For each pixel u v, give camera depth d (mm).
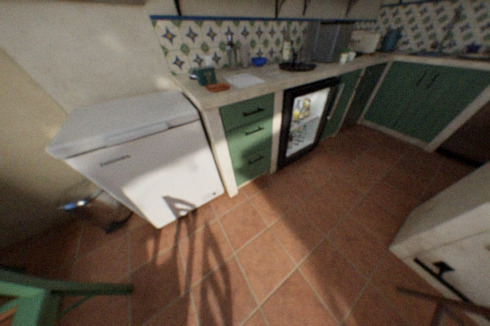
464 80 1330
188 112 738
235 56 1065
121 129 618
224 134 874
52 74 752
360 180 1426
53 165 943
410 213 1146
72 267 935
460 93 1376
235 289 843
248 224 1123
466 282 698
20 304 495
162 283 868
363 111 2125
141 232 1091
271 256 962
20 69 693
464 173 1471
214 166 1059
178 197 1015
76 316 772
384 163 1599
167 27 892
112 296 829
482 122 1343
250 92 784
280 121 1119
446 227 676
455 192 810
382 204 1230
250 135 1002
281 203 1252
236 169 1120
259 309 781
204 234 1073
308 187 1375
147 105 808
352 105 1745
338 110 1596
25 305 493
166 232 1088
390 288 835
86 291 641
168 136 745
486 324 701
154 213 969
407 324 734
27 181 914
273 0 1161
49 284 539
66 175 1010
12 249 1019
